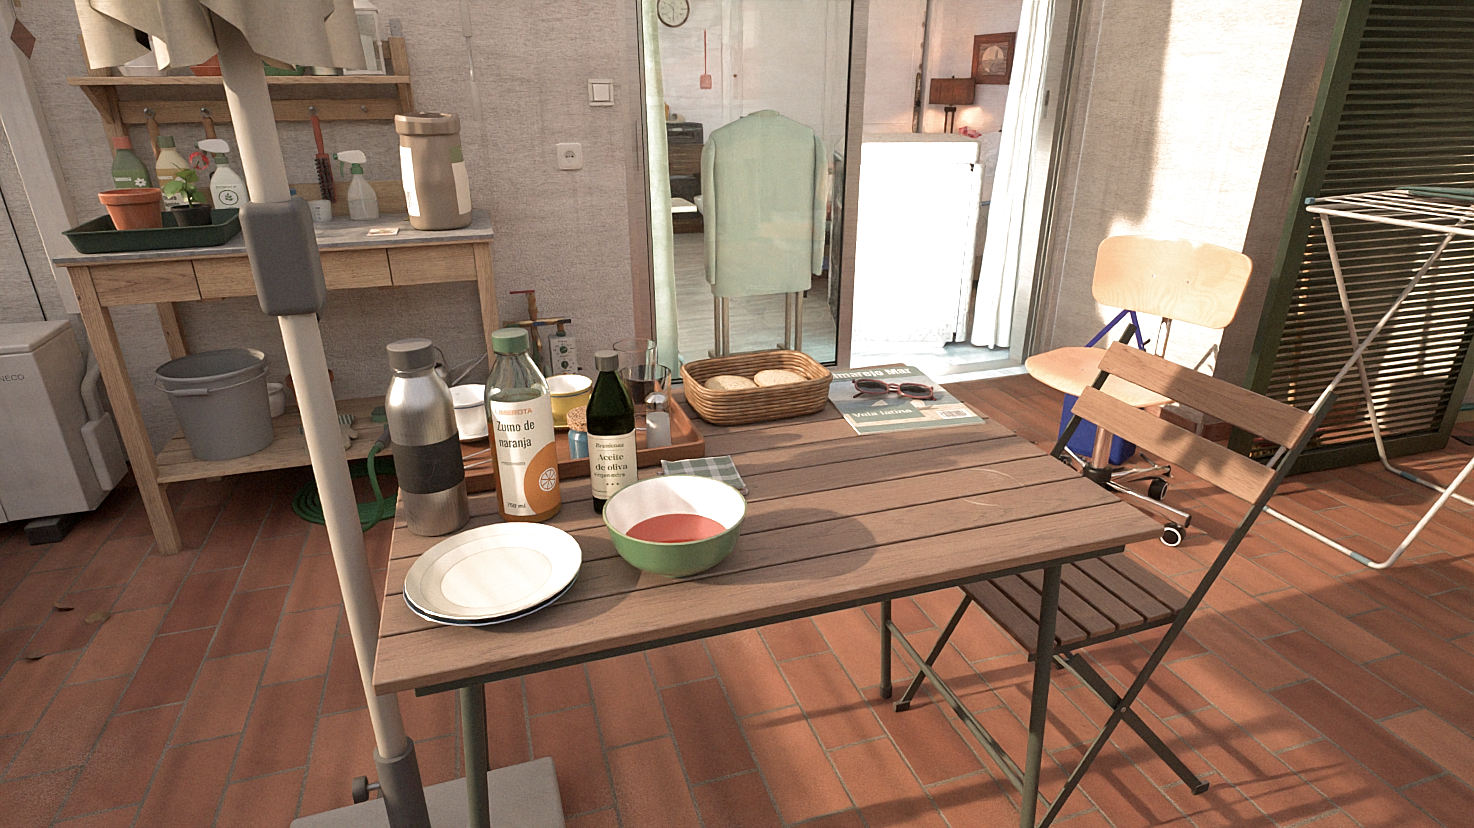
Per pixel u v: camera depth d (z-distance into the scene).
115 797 1.517
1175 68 2.851
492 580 0.863
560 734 1.658
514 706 1.733
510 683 1.799
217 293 2.090
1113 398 1.500
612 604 0.844
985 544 0.949
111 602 2.088
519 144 2.676
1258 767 1.569
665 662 1.861
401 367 0.897
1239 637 1.933
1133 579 1.373
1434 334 2.675
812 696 1.756
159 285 2.045
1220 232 2.760
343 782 1.547
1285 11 2.453
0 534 2.406
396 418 0.910
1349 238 2.396
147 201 2.095
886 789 1.525
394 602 0.849
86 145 2.327
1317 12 2.434
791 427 1.272
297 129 2.470
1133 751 1.608
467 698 0.835
